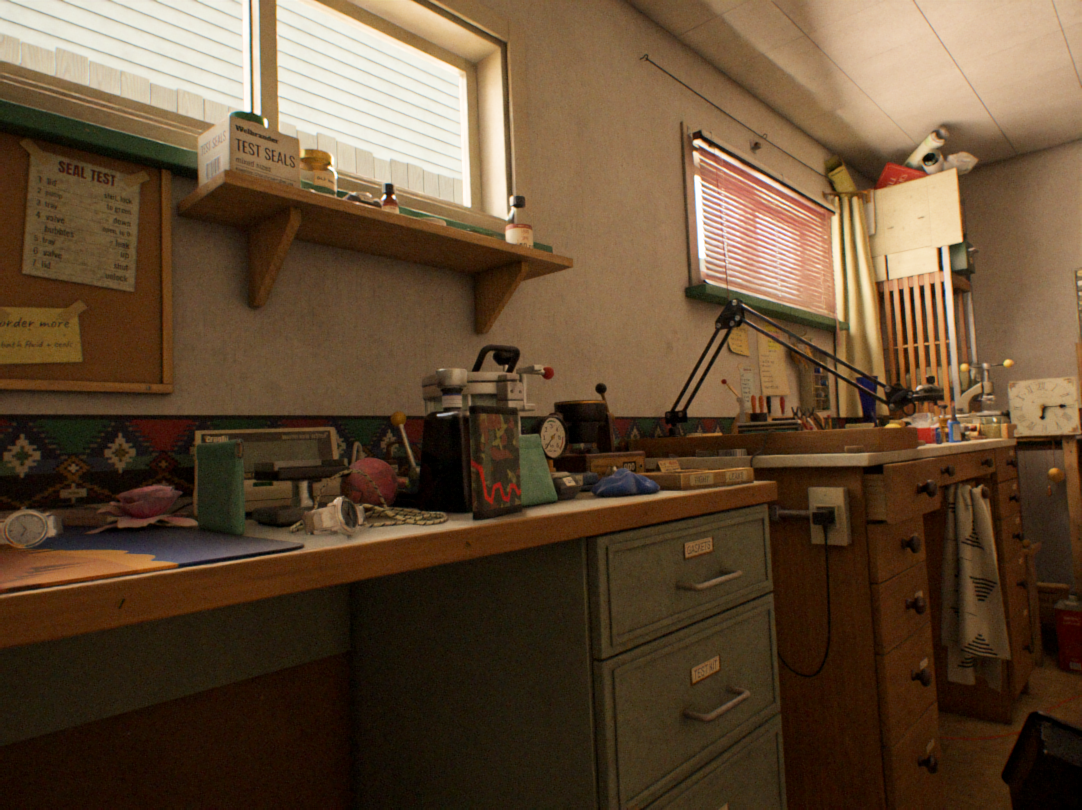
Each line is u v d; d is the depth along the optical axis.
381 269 1.357
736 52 2.357
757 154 2.643
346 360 1.285
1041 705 2.382
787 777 1.507
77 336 0.966
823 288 2.898
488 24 1.611
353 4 1.462
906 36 2.305
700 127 2.334
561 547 0.878
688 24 2.187
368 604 1.170
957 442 2.078
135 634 0.965
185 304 1.085
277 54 1.292
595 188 1.882
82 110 0.992
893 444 1.507
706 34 2.245
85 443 0.974
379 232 1.208
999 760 2.002
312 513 0.616
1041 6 2.173
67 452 0.957
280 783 1.103
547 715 0.889
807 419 2.537
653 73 2.143
